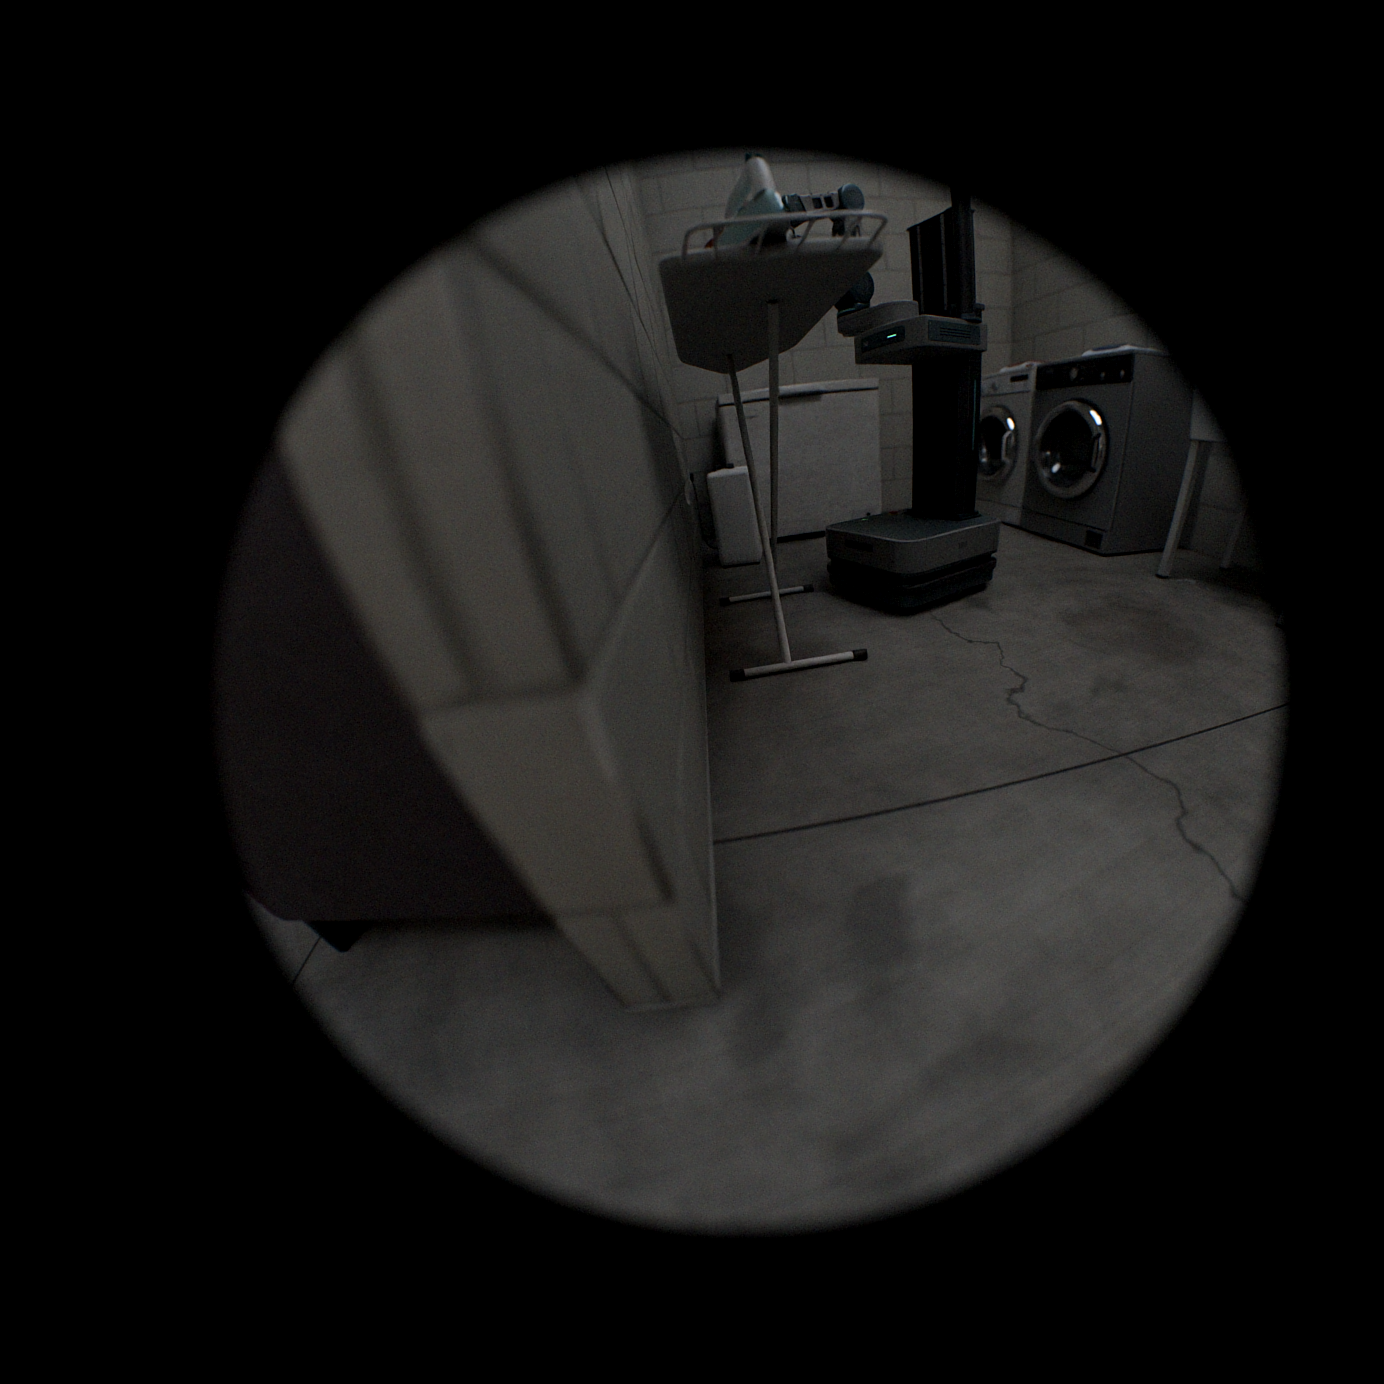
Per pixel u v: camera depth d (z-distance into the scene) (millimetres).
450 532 190
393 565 193
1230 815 534
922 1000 437
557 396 258
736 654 1279
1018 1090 338
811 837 669
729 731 949
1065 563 1630
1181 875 482
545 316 244
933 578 1317
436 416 163
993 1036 388
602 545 326
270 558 262
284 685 316
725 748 898
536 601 213
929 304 1136
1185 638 1000
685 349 1051
